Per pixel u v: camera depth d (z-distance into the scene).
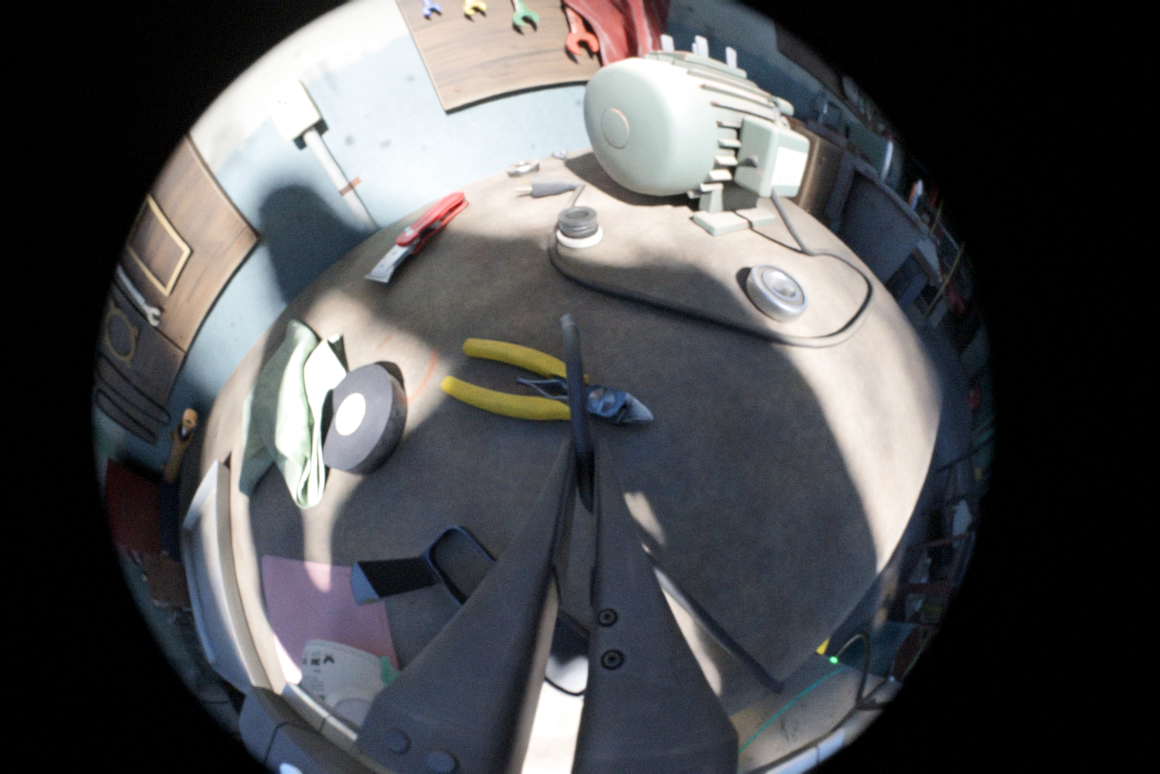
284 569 0.141
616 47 0.154
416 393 0.178
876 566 0.063
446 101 0.207
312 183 0.223
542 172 0.307
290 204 0.225
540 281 0.199
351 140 0.202
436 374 0.182
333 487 0.164
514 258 0.218
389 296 0.239
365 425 0.153
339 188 0.248
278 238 0.255
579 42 0.147
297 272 0.328
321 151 0.179
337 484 0.164
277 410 0.187
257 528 0.165
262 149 0.109
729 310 0.158
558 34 0.129
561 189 0.249
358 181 0.268
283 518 0.163
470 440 0.157
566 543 0.063
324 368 0.194
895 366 0.104
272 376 0.243
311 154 0.181
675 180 0.156
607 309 0.176
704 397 0.139
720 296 0.164
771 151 0.089
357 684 0.076
